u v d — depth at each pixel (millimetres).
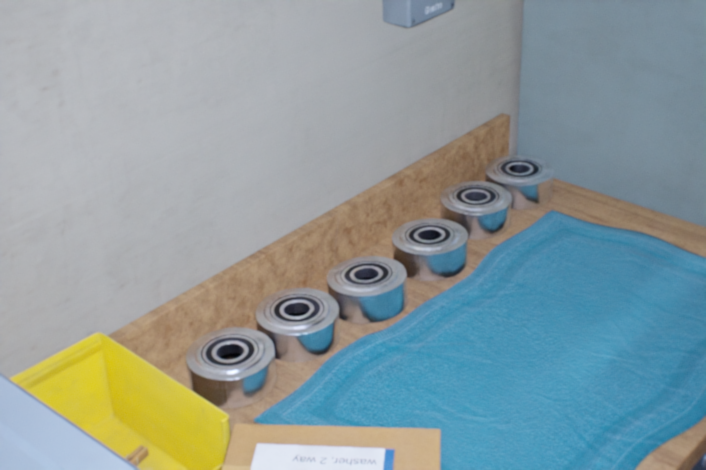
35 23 1128
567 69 1790
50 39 1148
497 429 1274
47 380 1230
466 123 1809
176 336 1388
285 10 1401
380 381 1360
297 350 1394
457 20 1697
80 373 1263
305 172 1533
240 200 1449
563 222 1690
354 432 1034
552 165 1891
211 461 1184
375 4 1534
